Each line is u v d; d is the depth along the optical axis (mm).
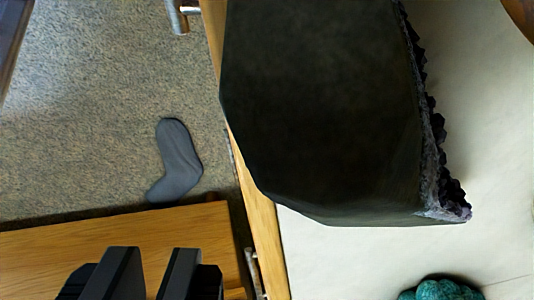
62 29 847
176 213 1150
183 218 1145
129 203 1176
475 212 344
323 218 172
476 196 330
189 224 1137
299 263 305
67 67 897
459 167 301
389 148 141
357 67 142
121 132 1036
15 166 989
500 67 254
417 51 163
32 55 856
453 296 376
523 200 358
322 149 145
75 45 875
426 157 163
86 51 891
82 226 1069
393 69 140
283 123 148
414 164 158
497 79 259
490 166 312
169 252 1073
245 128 150
